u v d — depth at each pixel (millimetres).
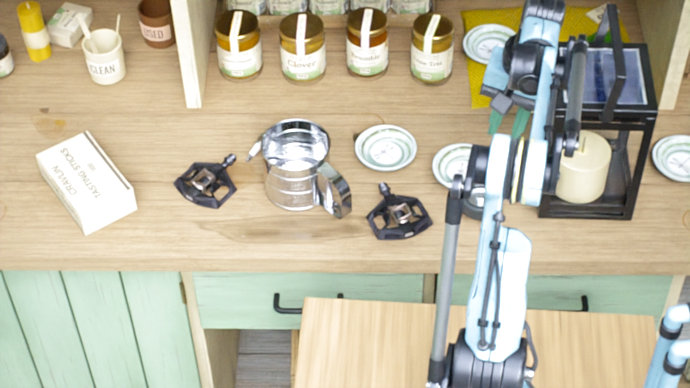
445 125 1974
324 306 1699
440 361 1322
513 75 1442
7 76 2076
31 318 1994
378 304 1699
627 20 2132
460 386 1352
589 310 1934
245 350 2577
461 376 1346
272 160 1896
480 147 1249
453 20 2143
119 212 1849
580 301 1917
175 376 2109
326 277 1890
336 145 1950
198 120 1995
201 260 1811
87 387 2143
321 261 1805
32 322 2002
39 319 1995
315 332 1671
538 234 1820
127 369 2097
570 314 1680
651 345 1644
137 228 1846
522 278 1295
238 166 1925
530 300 1919
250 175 1912
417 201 1853
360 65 2021
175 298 1942
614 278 1871
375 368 1630
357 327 1675
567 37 2100
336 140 1958
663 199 1859
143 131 1981
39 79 2069
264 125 1984
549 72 1421
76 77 2070
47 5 2196
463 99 2012
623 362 1627
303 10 2136
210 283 1910
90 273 1900
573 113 1260
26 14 2025
